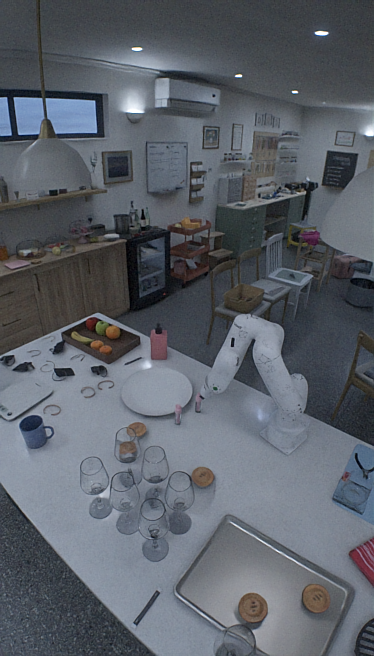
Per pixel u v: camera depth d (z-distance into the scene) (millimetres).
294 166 7145
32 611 1367
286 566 821
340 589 762
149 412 1291
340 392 2788
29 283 2831
